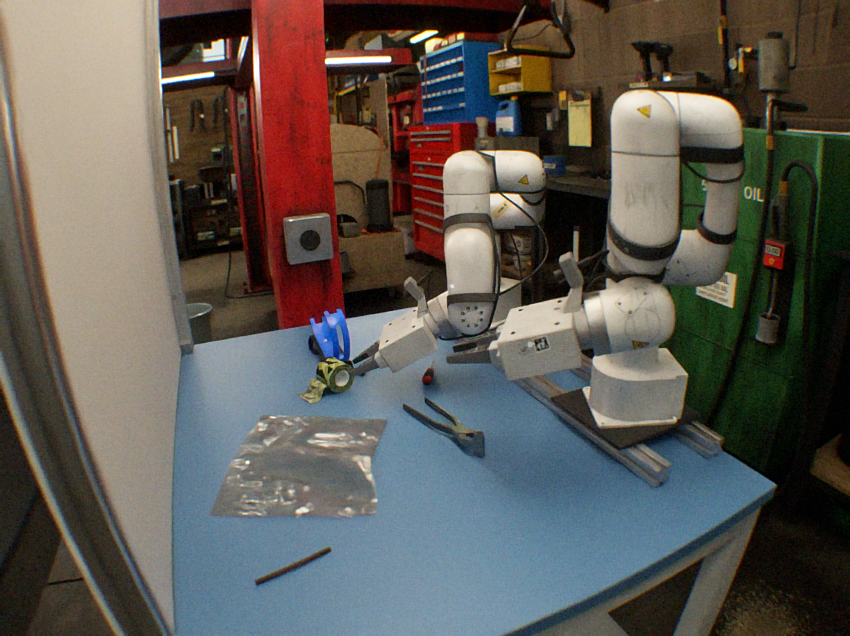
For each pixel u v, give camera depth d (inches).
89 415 15.39
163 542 21.52
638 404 29.16
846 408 63.03
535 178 36.49
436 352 45.43
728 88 76.91
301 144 53.90
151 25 38.80
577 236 109.86
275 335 51.13
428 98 169.70
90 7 19.17
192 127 222.53
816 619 40.69
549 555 22.31
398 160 192.33
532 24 130.72
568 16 115.88
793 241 49.53
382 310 144.62
